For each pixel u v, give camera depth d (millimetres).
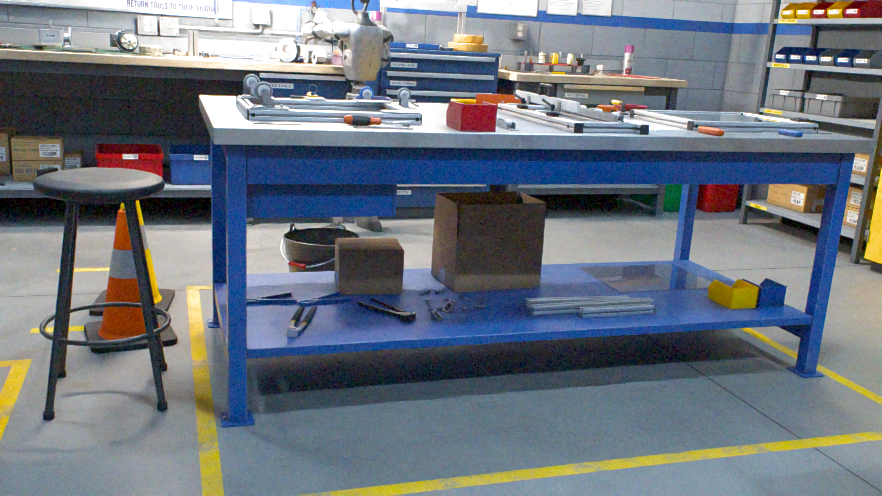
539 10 5670
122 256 2860
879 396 2834
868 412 2702
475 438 2366
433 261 3125
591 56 5871
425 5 5161
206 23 5056
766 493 2168
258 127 2158
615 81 5182
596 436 2422
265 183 2233
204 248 4183
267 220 4861
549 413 2552
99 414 2385
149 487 2030
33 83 4859
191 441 2260
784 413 2655
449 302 2752
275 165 2229
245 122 2250
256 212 2291
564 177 2498
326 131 2202
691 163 2620
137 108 5060
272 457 2200
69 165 4775
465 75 4949
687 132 2666
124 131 5070
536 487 2127
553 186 5292
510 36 5637
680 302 2995
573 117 2937
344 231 3760
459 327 2605
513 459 2261
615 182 2555
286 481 2088
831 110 4819
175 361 2782
